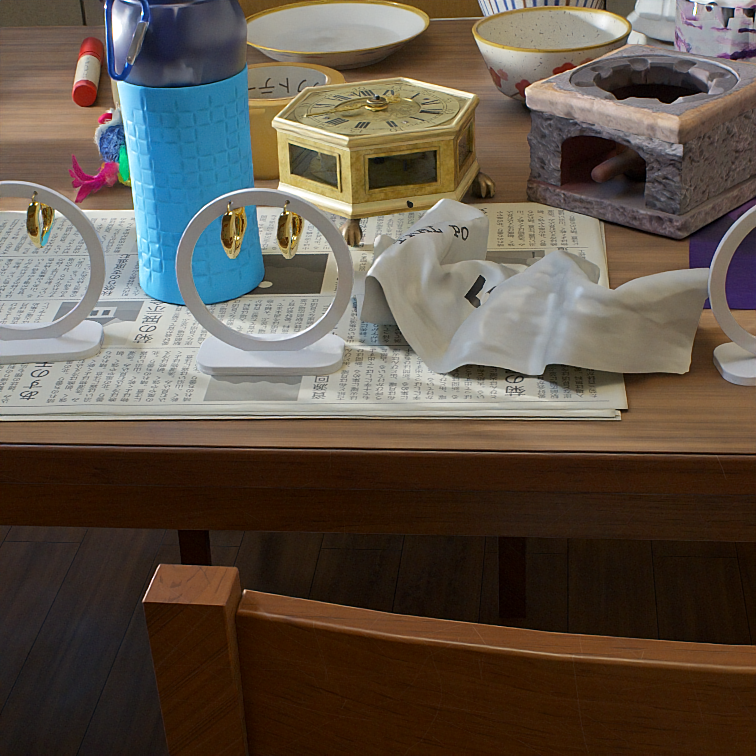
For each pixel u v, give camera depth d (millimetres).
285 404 839
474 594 1923
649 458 786
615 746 544
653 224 1013
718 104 996
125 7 884
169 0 875
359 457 802
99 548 2046
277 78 1197
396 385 852
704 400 828
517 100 1265
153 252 944
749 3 1127
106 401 850
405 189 1015
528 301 857
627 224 1026
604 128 1014
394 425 819
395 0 1875
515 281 863
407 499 895
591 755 548
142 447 815
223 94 902
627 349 835
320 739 577
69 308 955
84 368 885
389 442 805
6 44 1469
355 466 805
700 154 1000
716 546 1989
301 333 876
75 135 1237
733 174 1038
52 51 1442
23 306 961
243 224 861
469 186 1084
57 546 2054
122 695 1785
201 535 1846
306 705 571
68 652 1858
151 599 552
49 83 1358
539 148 1054
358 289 951
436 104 1051
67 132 1244
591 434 803
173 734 585
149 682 1803
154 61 882
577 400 829
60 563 2020
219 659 561
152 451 814
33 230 867
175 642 560
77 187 1098
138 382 868
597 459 789
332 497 900
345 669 558
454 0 1872
